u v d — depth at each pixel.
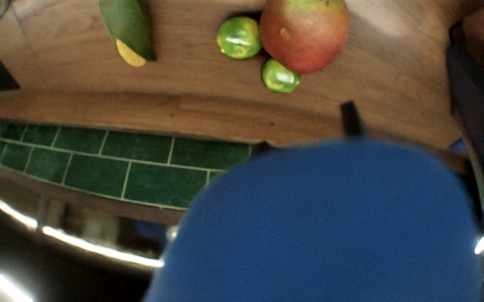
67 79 0.307
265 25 0.164
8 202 0.216
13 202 0.221
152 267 0.252
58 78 0.298
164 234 0.279
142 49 0.223
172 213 0.295
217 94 0.376
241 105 0.389
